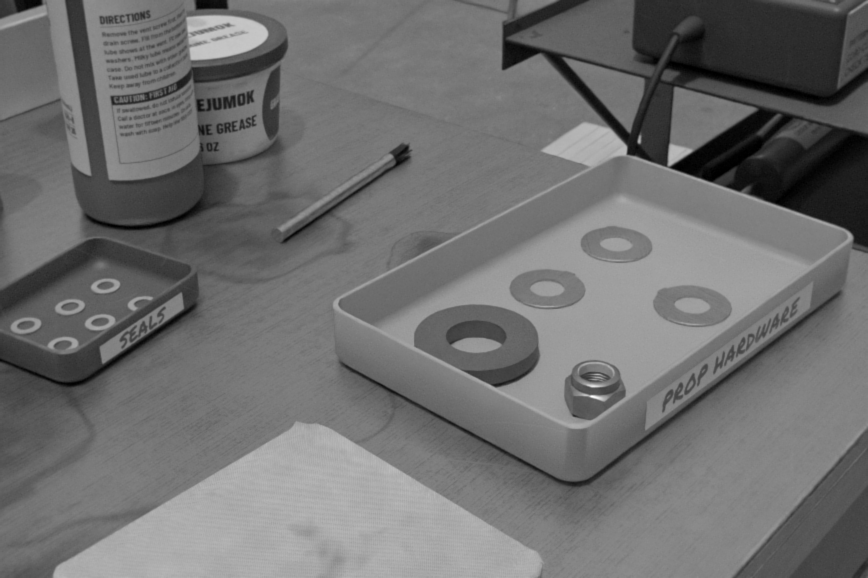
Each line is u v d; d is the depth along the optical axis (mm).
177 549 574
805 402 690
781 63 1028
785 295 725
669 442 662
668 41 1081
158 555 571
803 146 1566
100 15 784
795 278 730
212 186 916
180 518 592
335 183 918
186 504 600
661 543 598
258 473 619
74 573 562
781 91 1052
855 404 688
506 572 560
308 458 628
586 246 825
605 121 1347
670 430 671
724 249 823
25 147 976
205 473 645
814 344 737
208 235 855
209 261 826
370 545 575
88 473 646
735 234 831
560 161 945
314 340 747
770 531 605
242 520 590
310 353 735
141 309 736
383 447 662
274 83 948
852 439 663
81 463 653
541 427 628
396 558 568
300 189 911
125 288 790
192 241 848
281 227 843
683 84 1067
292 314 771
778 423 675
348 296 721
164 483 639
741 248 824
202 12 990
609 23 1192
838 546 764
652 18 1081
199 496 605
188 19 979
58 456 658
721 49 1055
